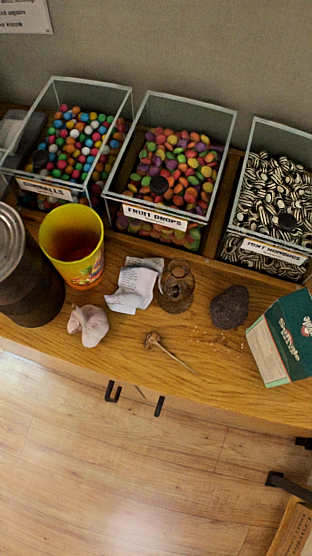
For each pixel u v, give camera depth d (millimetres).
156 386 558
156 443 1359
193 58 517
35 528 1236
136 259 607
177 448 1352
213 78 544
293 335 404
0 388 1418
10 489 1287
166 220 534
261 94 542
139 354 573
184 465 1331
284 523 1063
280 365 465
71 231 567
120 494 1294
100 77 607
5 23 510
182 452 1347
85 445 1355
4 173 526
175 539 1231
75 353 573
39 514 1258
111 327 586
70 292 603
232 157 658
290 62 464
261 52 466
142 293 601
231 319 542
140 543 1225
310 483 1289
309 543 866
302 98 518
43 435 1364
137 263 608
